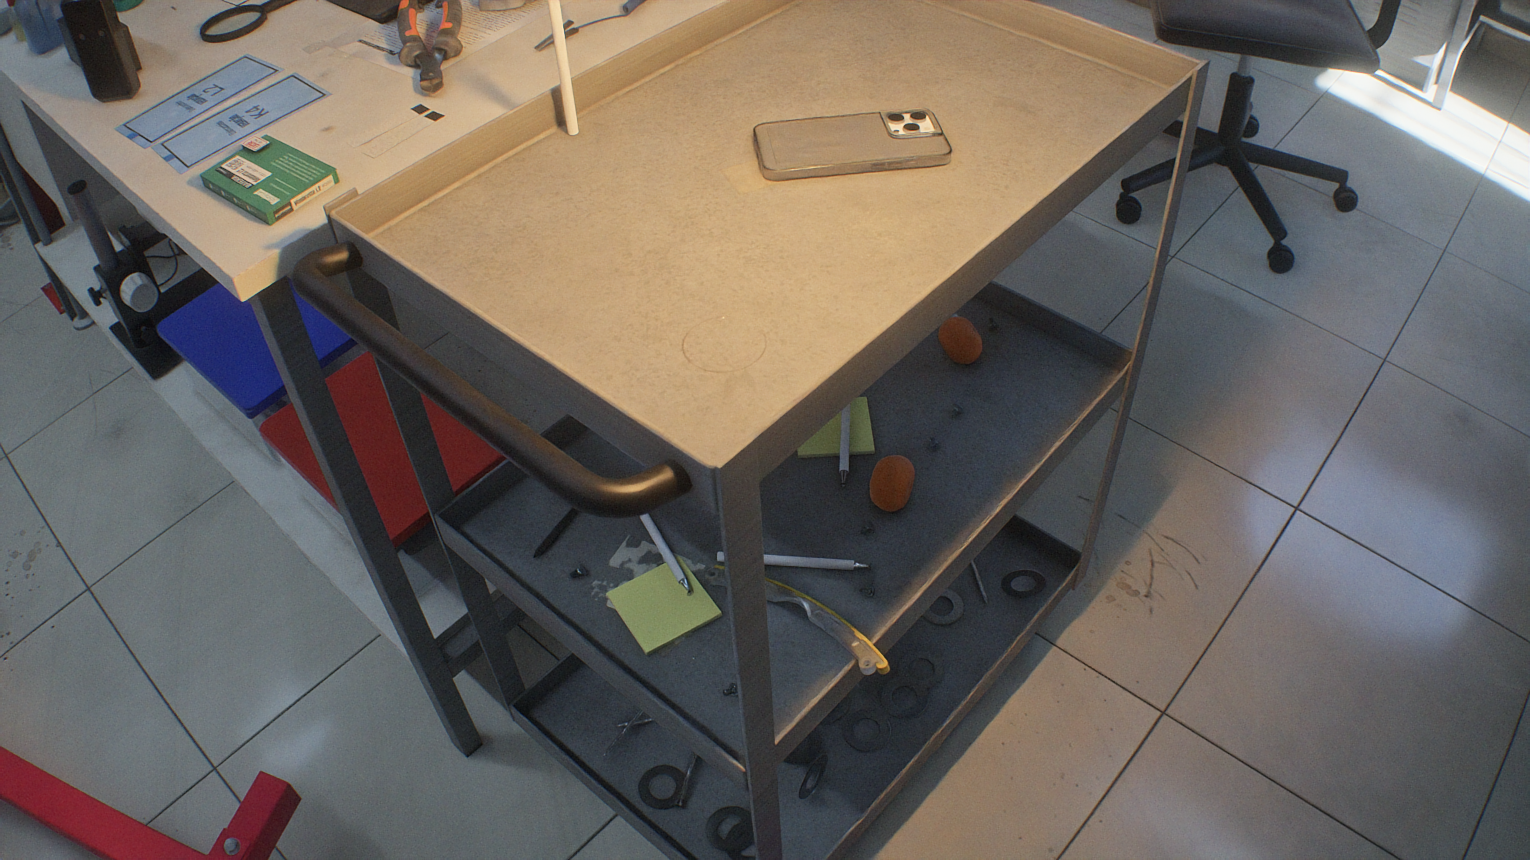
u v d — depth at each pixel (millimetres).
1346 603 1529
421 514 1261
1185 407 1818
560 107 920
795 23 1053
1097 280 2056
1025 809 1341
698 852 1185
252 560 1646
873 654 904
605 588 1017
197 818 1339
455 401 648
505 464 1080
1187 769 1365
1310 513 1649
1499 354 1895
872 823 1338
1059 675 1475
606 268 787
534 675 1499
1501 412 1788
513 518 1077
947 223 813
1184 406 1819
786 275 775
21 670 1496
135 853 1164
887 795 1199
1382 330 1946
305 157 913
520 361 695
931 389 1184
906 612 953
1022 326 1251
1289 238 2145
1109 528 1646
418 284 742
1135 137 863
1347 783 1330
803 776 1247
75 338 2052
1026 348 1226
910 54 1002
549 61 1036
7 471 1794
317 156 937
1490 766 1323
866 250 793
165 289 1805
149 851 1167
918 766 1242
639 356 721
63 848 1295
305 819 1344
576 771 1232
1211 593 1555
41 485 1768
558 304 761
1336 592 1543
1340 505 1658
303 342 925
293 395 958
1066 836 1312
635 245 805
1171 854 1285
